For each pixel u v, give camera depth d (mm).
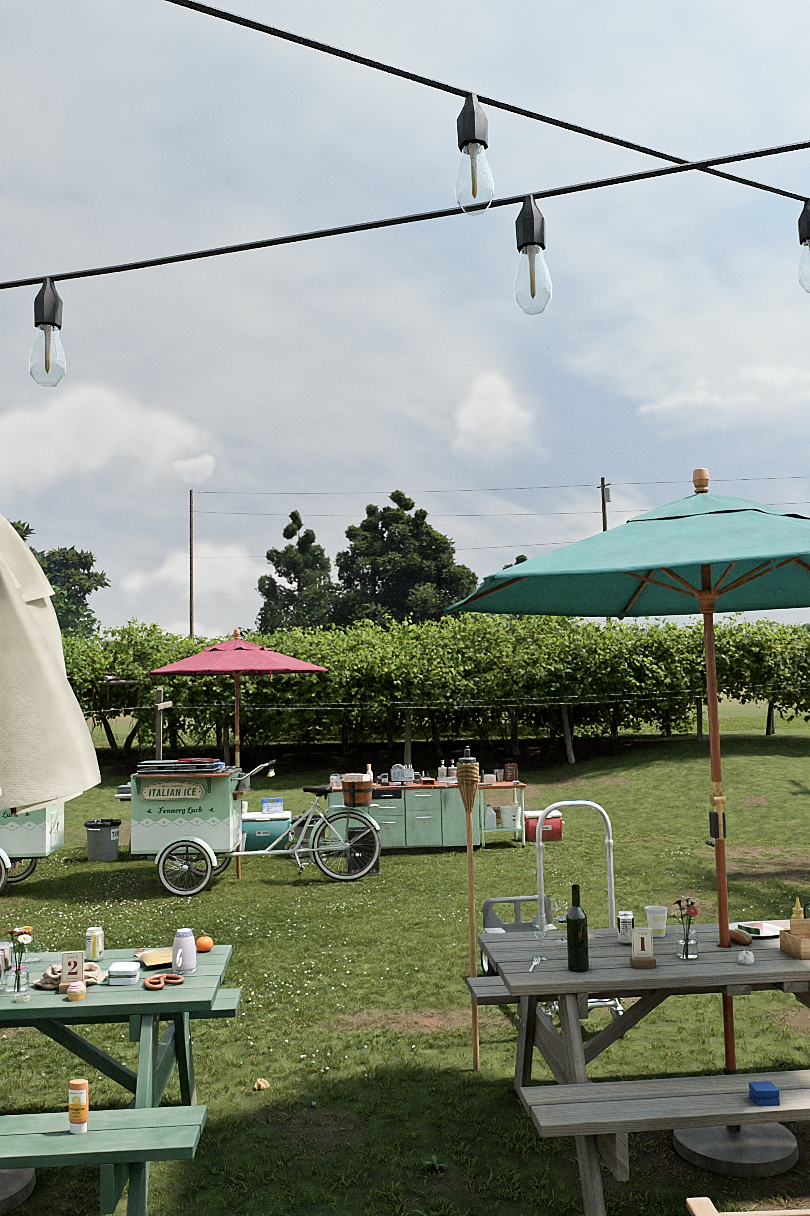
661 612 4846
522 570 3175
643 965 3426
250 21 934
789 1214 1903
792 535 2966
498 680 14461
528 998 3918
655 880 8767
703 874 9080
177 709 14511
